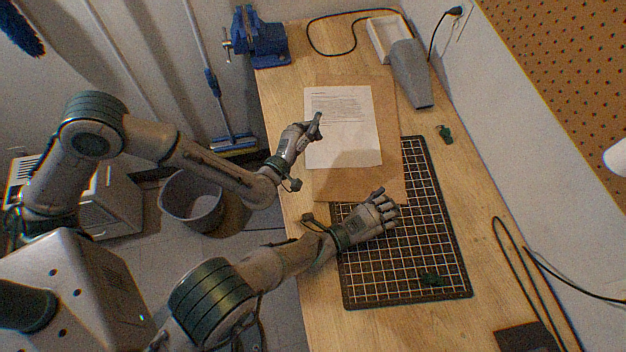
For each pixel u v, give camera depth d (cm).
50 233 62.3
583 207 68.9
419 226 87.9
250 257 53.0
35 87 127.9
